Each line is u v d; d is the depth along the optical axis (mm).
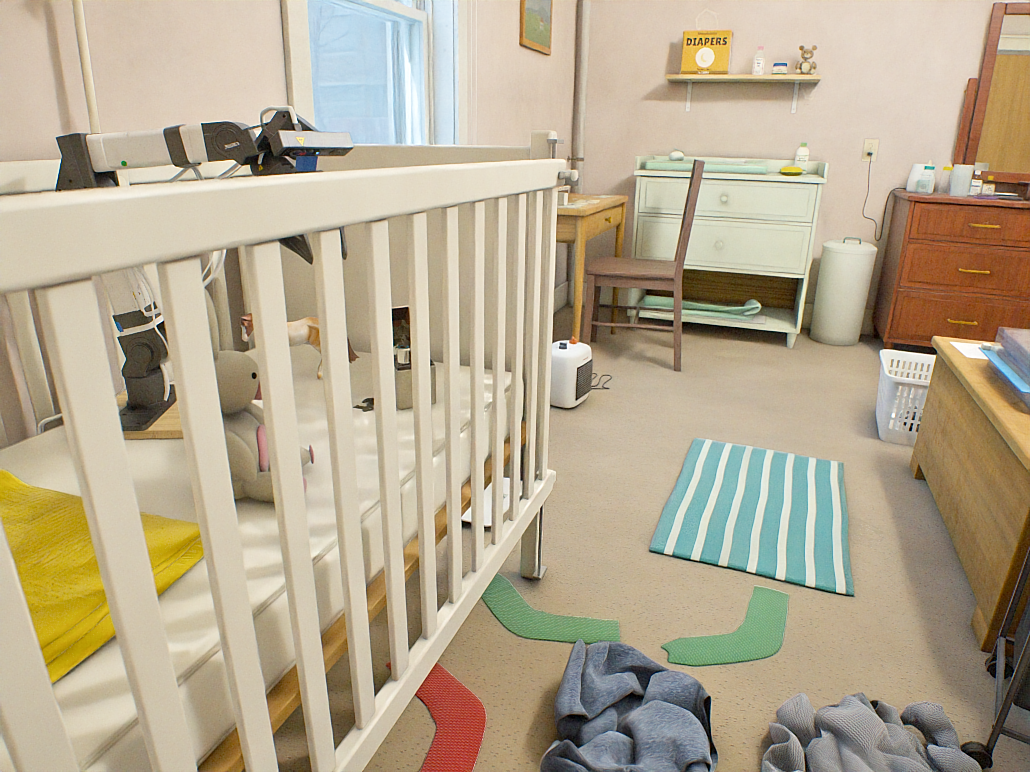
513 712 1247
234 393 851
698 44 3536
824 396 2864
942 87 3325
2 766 506
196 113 1434
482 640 1431
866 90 3455
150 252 426
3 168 1022
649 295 4196
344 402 677
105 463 424
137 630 464
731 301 4030
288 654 758
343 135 1001
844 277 3488
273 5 1598
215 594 541
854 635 1449
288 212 547
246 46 1538
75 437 402
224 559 541
